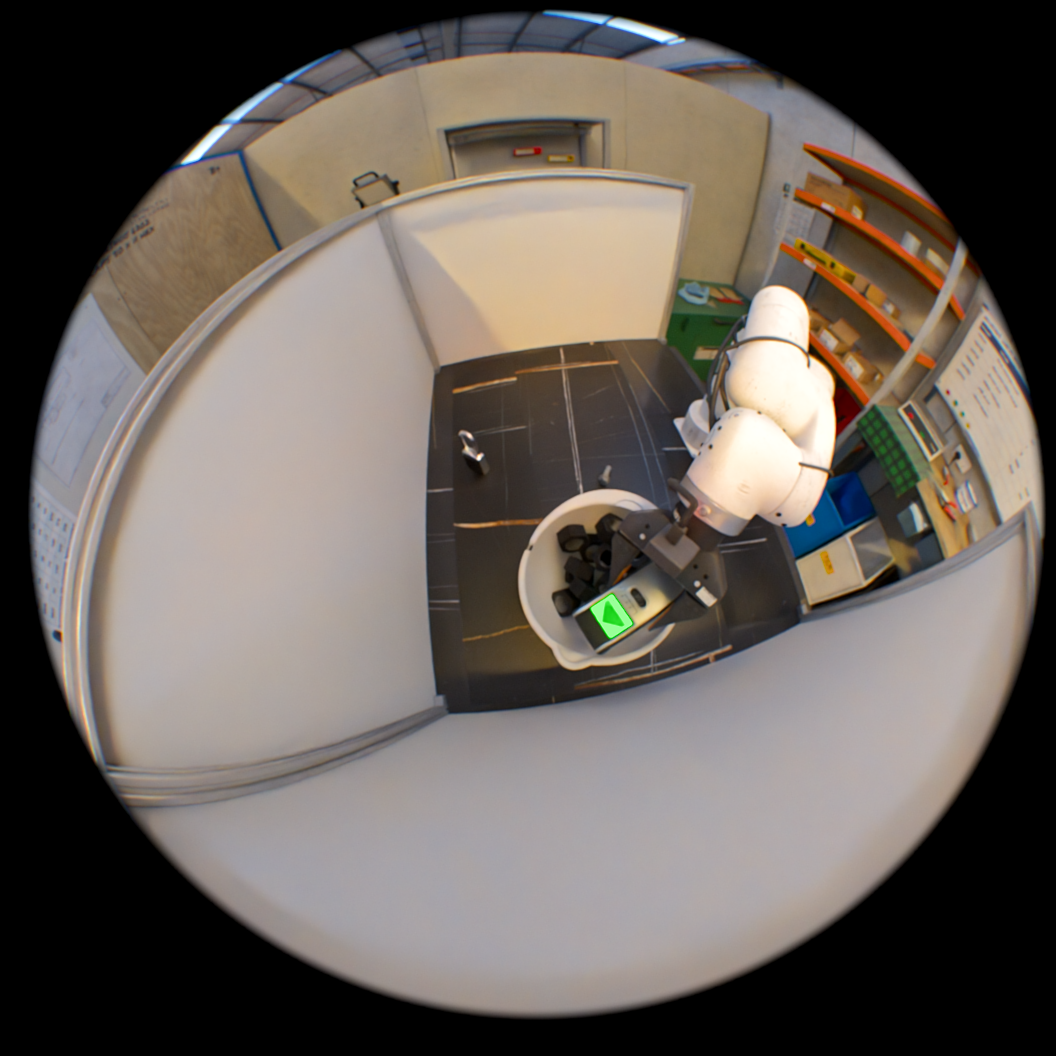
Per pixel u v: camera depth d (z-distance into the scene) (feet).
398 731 1.000
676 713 0.853
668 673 1.556
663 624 1.041
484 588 1.875
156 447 0.281
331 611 0.909
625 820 0.319
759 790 0.258
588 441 2.321
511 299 2.377
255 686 0.471
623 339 2.948
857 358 2.246
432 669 1.653
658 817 0.301
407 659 1.387
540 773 0.600
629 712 1.042
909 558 2.443
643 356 2.793
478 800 0.464
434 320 2.422
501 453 2.327
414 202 1.338
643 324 2.770
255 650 0.518
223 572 0.477
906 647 0.334
